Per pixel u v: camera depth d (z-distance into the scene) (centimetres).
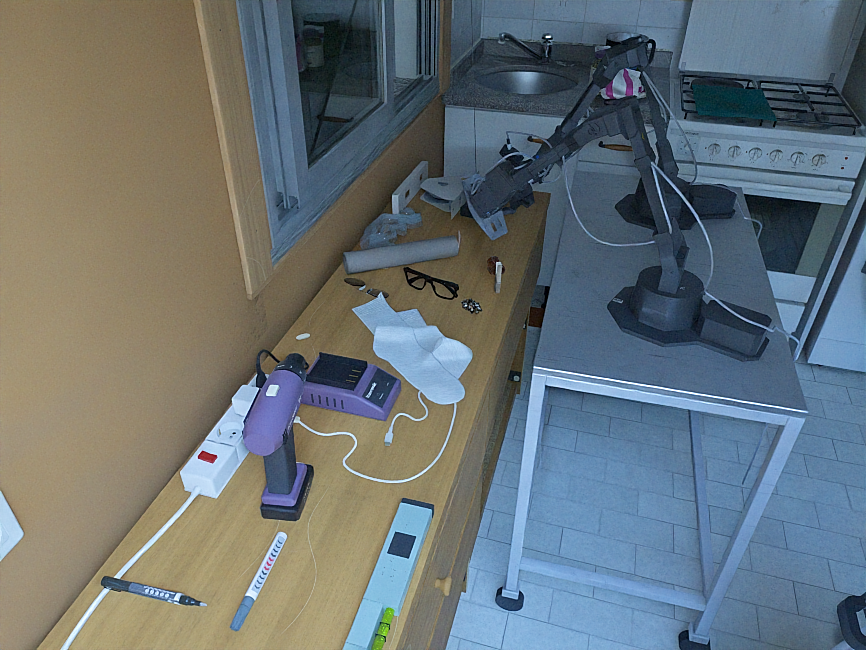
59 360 81.2
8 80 68.1
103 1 78.4
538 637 161.5
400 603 84.4
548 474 203.9
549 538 184.8
